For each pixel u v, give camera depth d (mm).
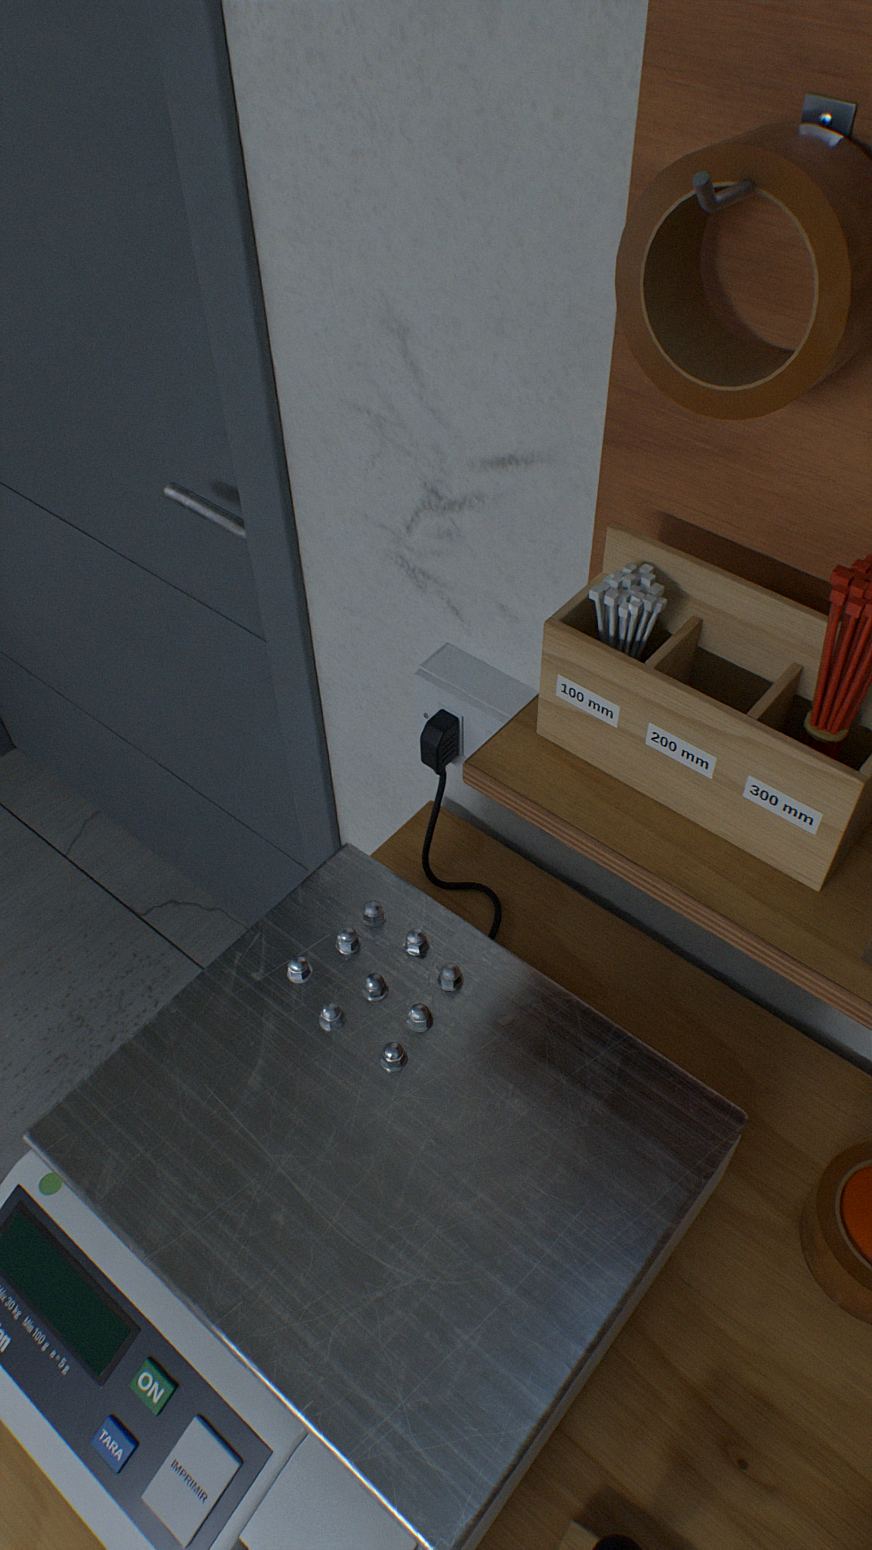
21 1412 622
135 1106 675
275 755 1452
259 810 1604
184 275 971
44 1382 623
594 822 590
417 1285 604
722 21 441
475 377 667
